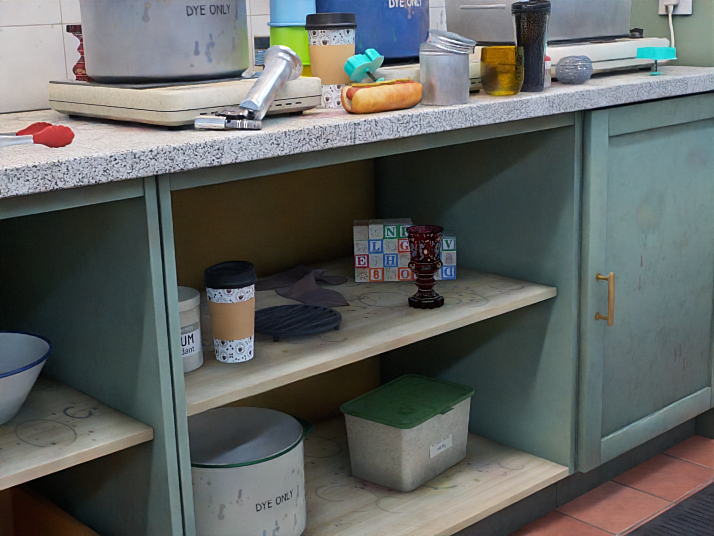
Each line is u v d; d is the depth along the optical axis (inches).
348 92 67.03
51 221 66.08
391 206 98.17
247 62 69.70
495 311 80.81
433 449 86.14
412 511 81.56
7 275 72.56
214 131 61.03
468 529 83.45
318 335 75.36
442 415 86.33
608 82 84.25
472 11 91.34
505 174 87.38
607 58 88.50
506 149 86.81
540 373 88.56
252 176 61.82
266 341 74.42
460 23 92.63
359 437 86.12
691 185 92.84
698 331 97.61
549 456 89.52
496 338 91.50
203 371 68.80
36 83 76.95
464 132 73.28
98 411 63.91
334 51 70.31
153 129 63.02
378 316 79.36
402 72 72.21
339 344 73.25
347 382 100.96
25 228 69.06
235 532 73.80
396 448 83.86
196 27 65.31
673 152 90.10
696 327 97.26
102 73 66.51
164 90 62.09
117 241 60.37
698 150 92.71
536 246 86.37
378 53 76.29
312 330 74.25
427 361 98.44
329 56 70.40
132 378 62.06
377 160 98.41
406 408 85.96
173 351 59.97
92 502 69.23
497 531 86.01
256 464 73.13
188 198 85.80
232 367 69.37
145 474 63.08
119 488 65.96
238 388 65.57
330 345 73.10
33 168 51.15
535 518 89.25
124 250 59.96
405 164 95.79
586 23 91.64
